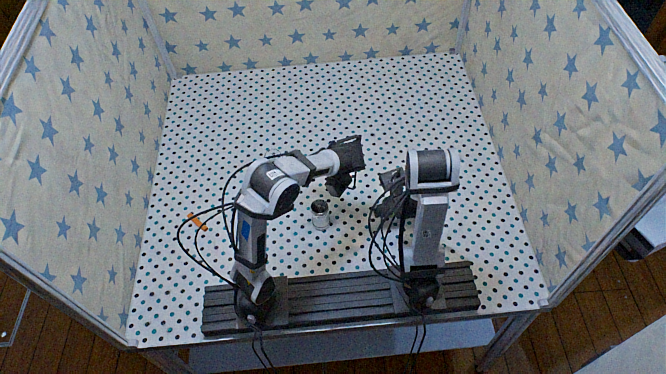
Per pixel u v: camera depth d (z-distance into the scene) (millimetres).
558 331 1809
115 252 1144
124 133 1259
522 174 1265
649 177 764
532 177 1205
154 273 1248
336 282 1168
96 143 1100
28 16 858
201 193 1397
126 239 1211
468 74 1644
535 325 1826
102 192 1107
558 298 1108
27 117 851
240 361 1565
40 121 889
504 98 1341
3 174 774
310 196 1374
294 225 1318
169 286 1224
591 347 1768
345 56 1709
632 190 811
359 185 1390
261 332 1082
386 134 1505
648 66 715
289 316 1129
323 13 1554
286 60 1701
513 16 1228
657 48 2649
